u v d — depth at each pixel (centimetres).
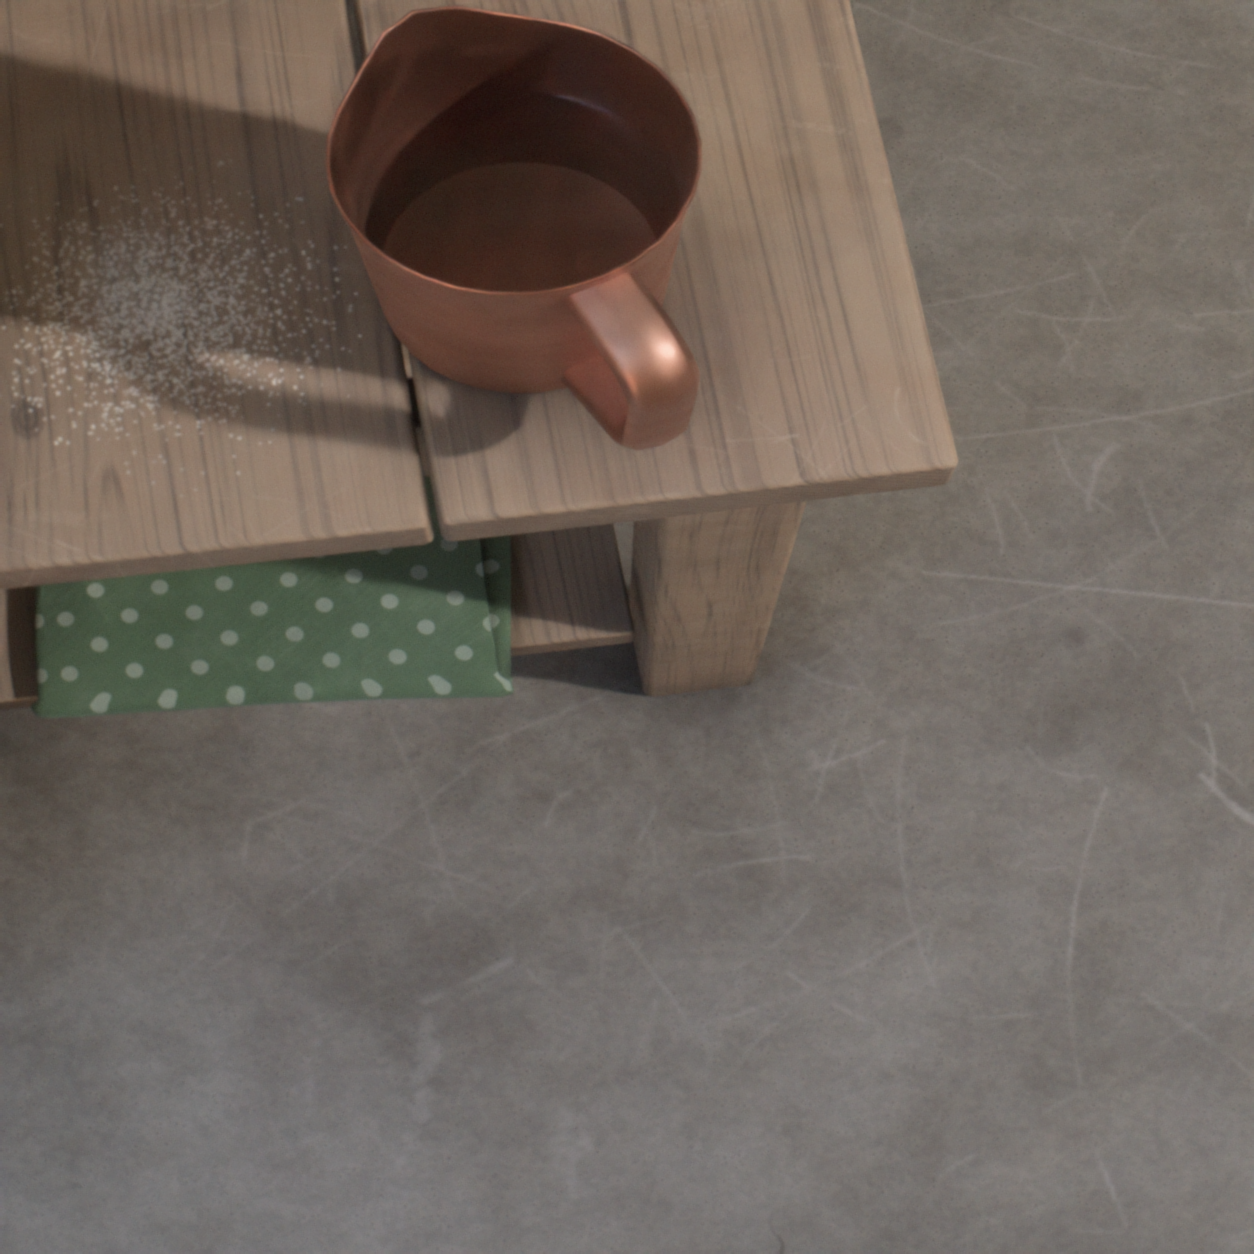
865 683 148.0
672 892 142.9
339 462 93.1
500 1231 135.2
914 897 143.8
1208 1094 140.9
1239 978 143.4
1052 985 142.6
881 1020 141.1
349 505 92.6
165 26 98.7
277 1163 135.5
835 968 142.0
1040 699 148.5
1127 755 147.7
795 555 150.4
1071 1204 138.1
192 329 94.5
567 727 145.8
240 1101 136.6
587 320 83.1
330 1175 135.5
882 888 143.8
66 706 126.7
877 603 149.8
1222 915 144.7
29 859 140.5
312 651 128.3
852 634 149.0
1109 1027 141.9
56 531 91.3
